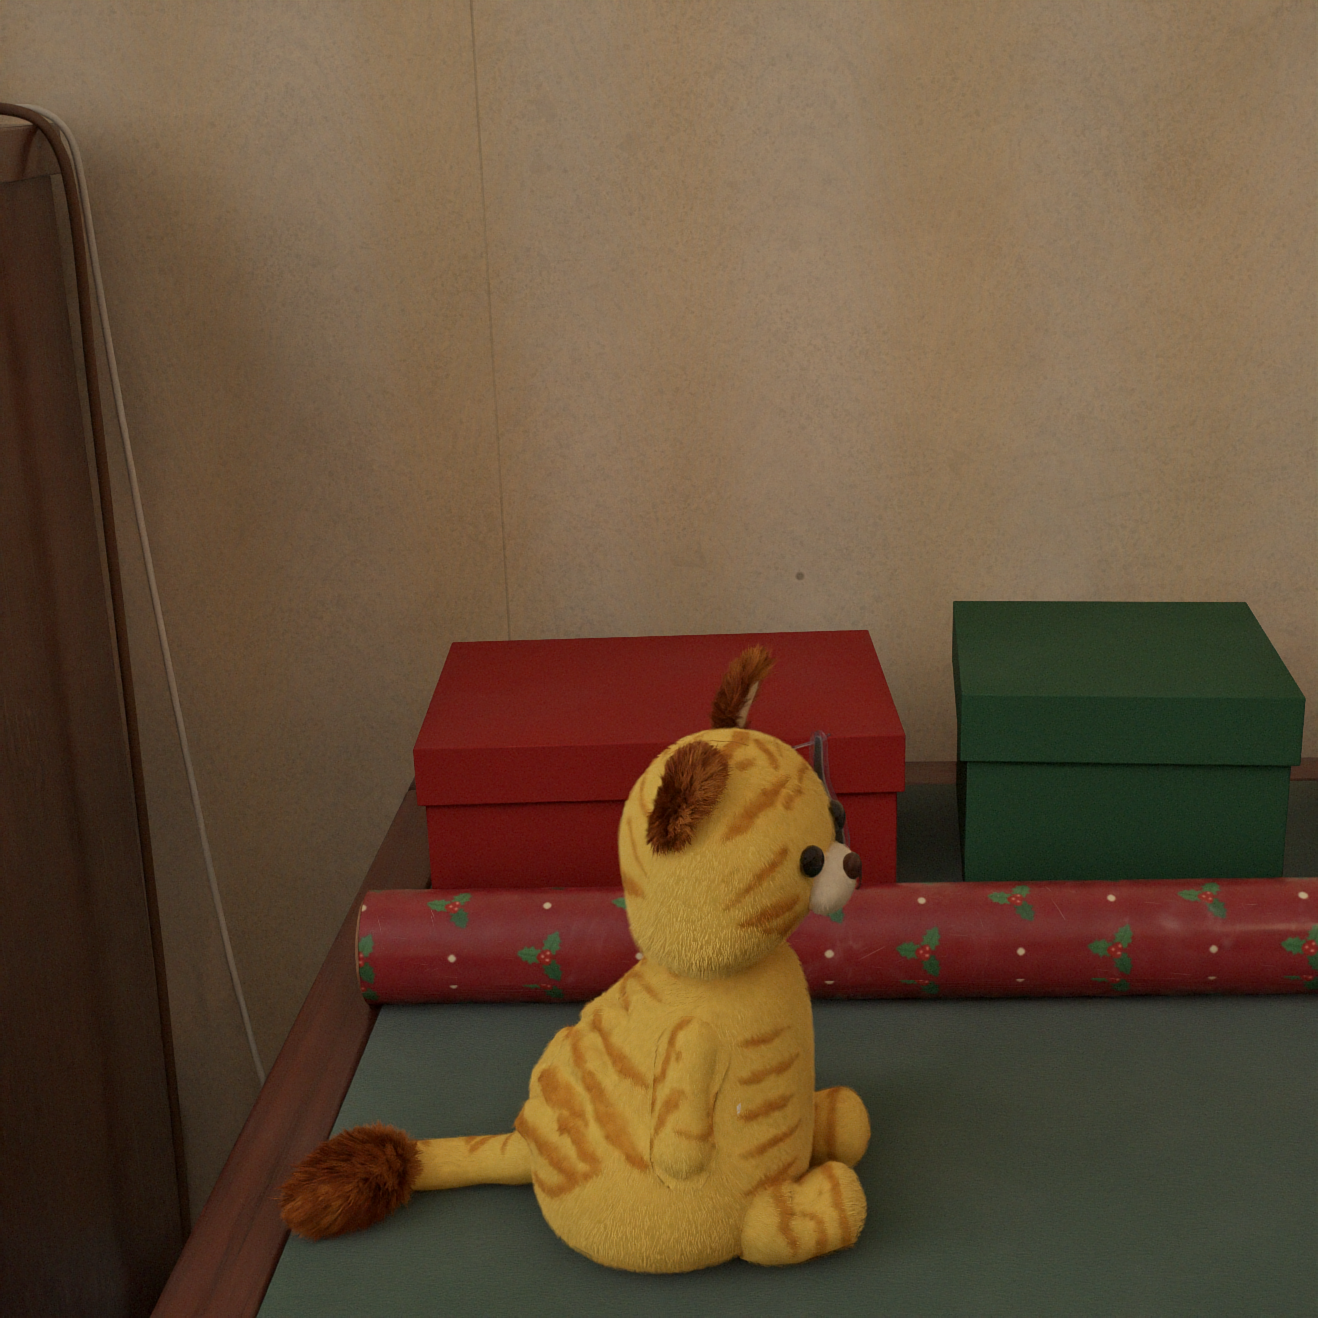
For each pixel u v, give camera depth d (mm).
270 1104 698
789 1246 585
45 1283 927
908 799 964
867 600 1030
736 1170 579
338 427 1016
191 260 992
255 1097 1151
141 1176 1068
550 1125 598
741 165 961
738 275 979
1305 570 1012
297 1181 614
